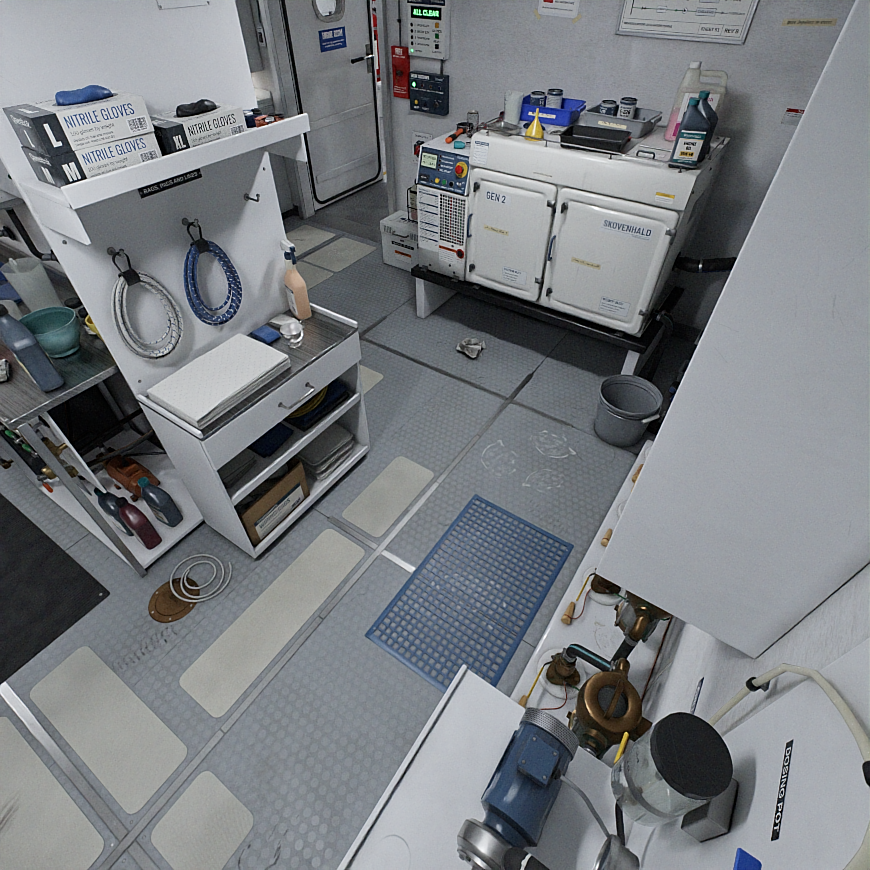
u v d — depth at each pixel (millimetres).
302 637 1822
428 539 2114
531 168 2330
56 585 1967
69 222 1131
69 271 1309
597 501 2253
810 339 495
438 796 1033
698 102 1917
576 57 2594
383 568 2019
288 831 1437
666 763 579
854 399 504
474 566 2019
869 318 458
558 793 1037
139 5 1210
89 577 1989
